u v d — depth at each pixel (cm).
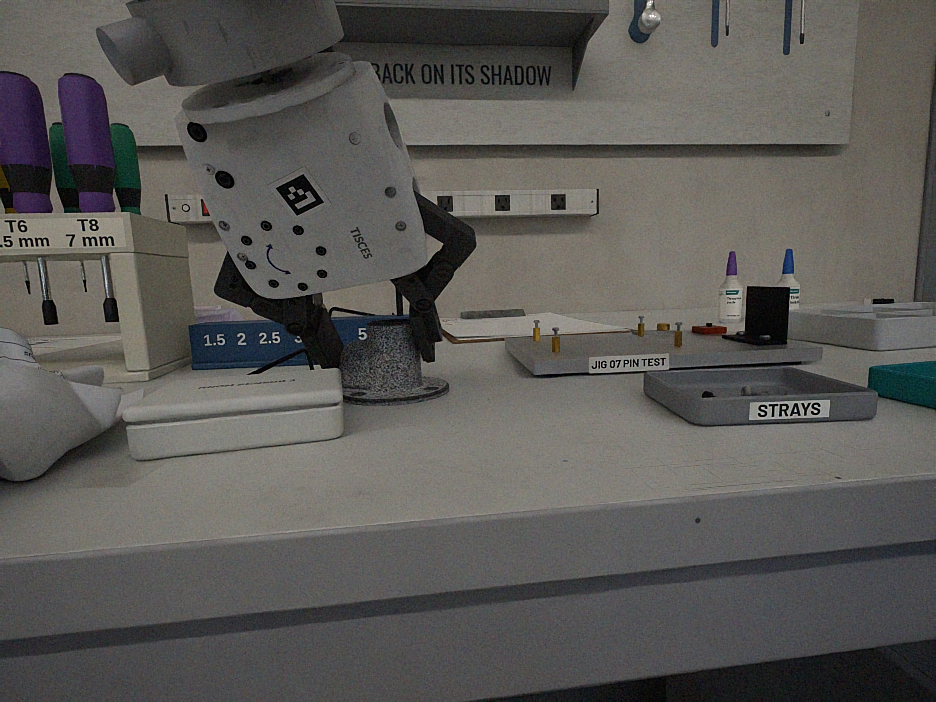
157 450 21.1
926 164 98.0
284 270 25.5
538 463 19.4
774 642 18.2
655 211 92.7
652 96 87.5
